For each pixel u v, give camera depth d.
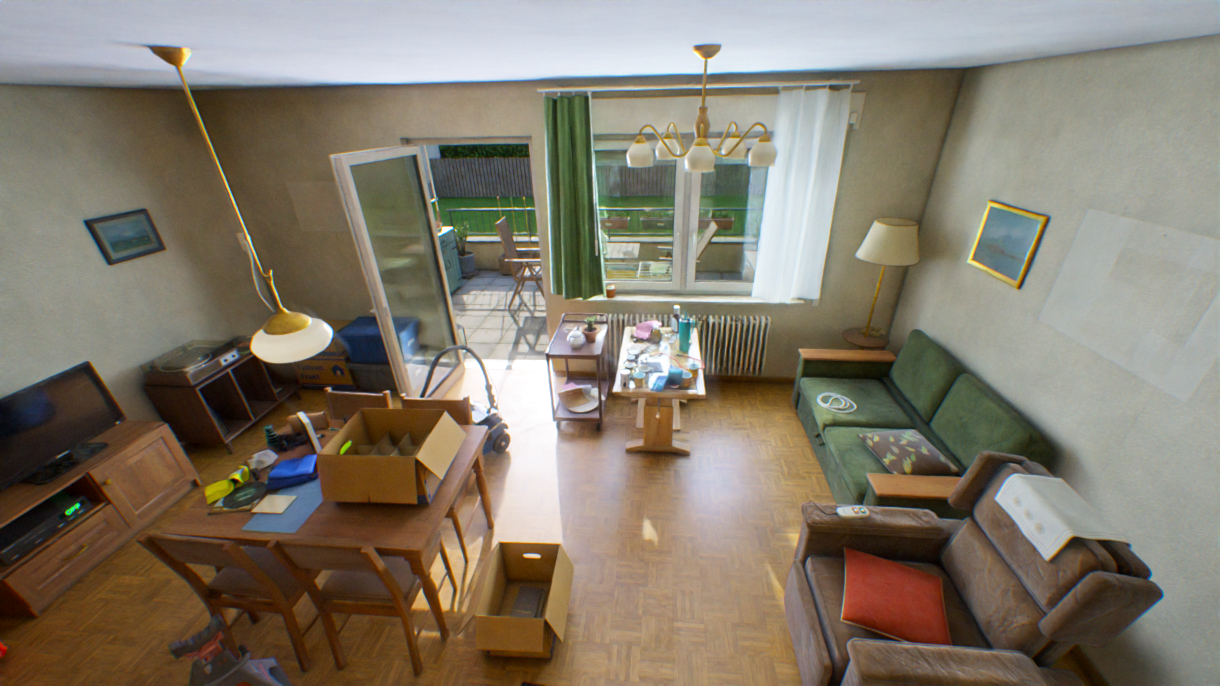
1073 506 1.600
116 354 3.188
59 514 2.563
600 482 3.271
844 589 1.956
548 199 3.606
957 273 3.137
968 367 3.001
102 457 2.761
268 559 2.219
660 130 3.452
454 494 2.220
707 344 4.139
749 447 3.574
